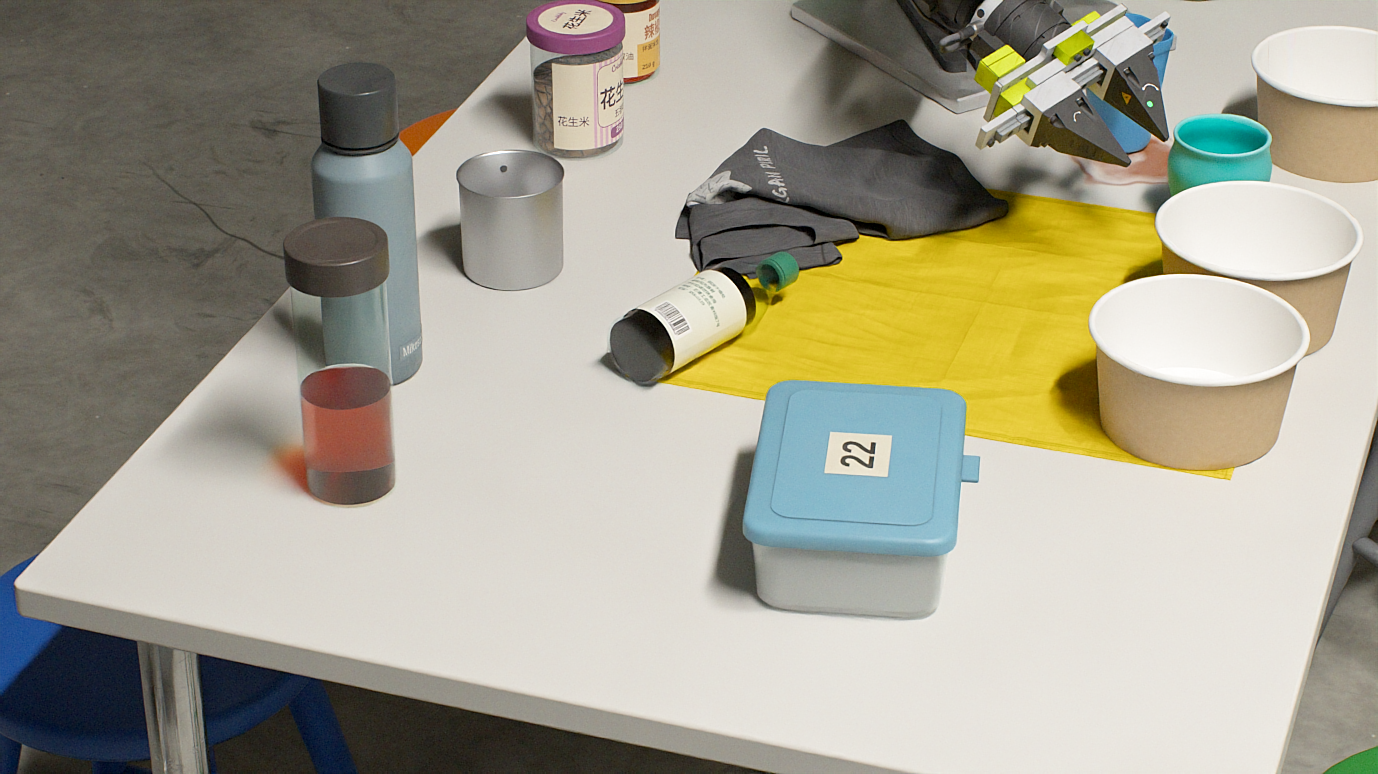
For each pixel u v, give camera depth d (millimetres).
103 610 1906
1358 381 2140
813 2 2686
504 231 2229
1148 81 2244
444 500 2007
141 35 4476
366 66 2062
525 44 2644
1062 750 1772
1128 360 2008
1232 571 1933
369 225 1947
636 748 2983
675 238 2329
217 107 4260
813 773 1782
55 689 2315
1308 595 1909
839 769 1774
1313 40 2487
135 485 2024
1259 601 1904
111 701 2302
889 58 2582
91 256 3875
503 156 2282
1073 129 2204
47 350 3666
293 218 3965
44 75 4355
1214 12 2703
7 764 2373
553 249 2256
